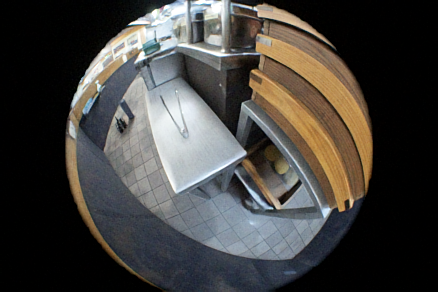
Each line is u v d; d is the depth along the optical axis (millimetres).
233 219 803
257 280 196
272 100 197
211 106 414
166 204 849
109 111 1239
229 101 312
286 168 602
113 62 824
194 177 250
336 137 108
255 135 654
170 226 751
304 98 143
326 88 79
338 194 102
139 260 135
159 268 161
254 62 217
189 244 581
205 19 143
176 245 474
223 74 236
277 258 544
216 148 281
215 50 195
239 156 272
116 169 967
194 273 231
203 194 482
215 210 841
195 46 237
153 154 1063
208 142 289
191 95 375
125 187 840
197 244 641
